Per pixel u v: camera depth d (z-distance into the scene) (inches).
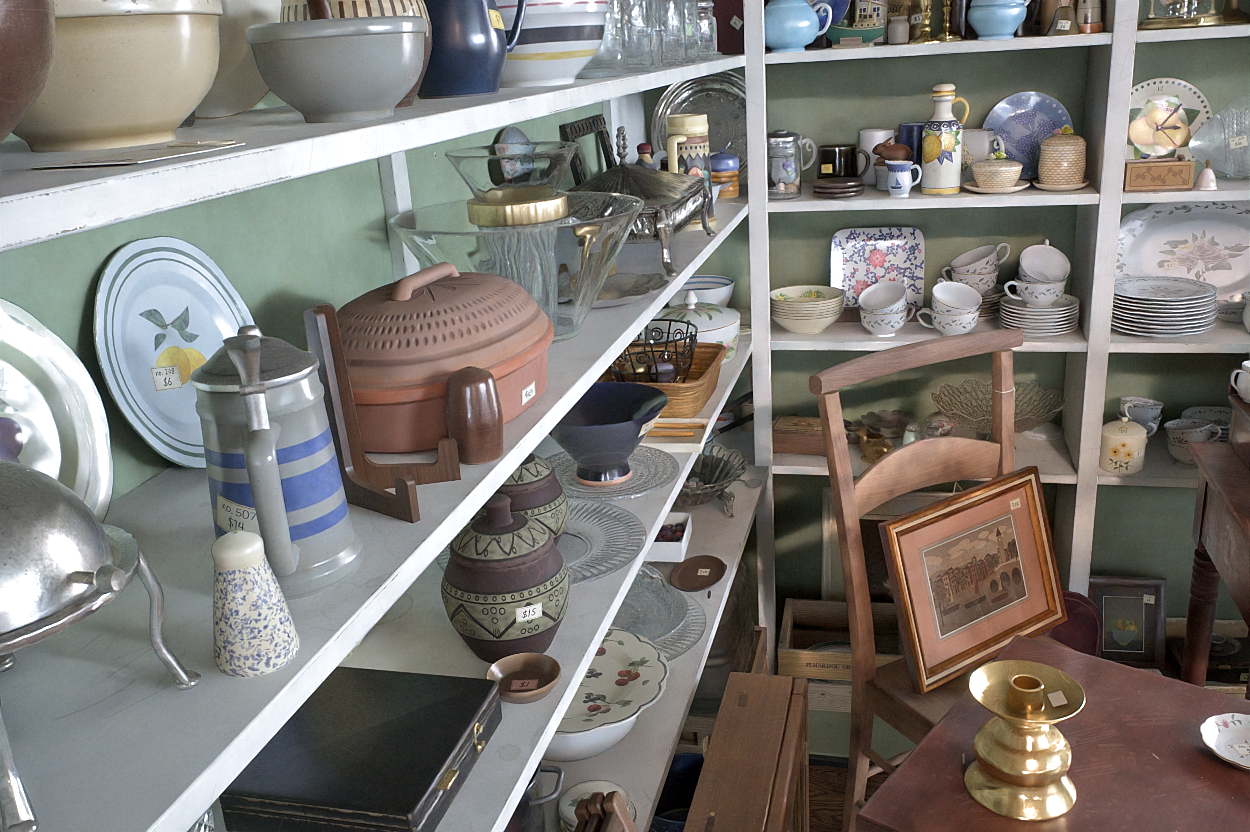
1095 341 83.52
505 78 45.85
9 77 17.71
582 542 55.81
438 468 34.19
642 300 56.52
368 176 50.15
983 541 74.13
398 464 34.11
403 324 36.39
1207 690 49.62
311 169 23.91
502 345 37.94
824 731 94.35
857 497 70.82
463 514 32.76
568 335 50.67
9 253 30.41
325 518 27.65
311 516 27.32
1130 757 45.52
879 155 88.01
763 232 86.72
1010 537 75.51
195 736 22.10
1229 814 41.97
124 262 34.33
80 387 31.78
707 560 75.93
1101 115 80.32
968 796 43.85
